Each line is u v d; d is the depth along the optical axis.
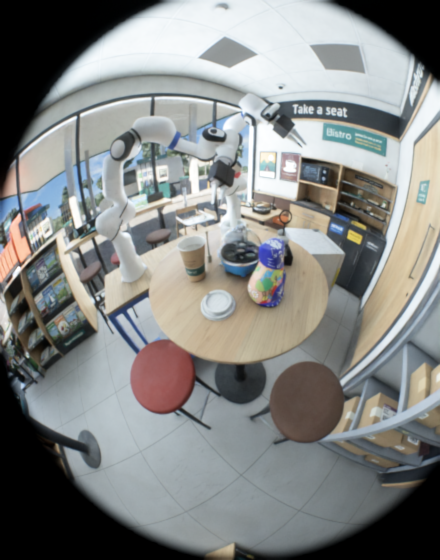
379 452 0.231
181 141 0.499
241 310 0.381
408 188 0.710
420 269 0.426
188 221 1.837
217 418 0.883
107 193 0.415
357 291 1.864
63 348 0.745
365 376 0.647
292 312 0.378
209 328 0.335
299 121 1.811
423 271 0.387
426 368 0.204
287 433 0.355
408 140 0.544
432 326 0.291
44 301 0.556
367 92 0.689
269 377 1.177
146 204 1.511
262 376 1.171
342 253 1.134
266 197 3.011
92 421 0.448
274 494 0.371
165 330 0.318
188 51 0.474
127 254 0.624
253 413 0.931
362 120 1.095
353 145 1.430
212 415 0.898
